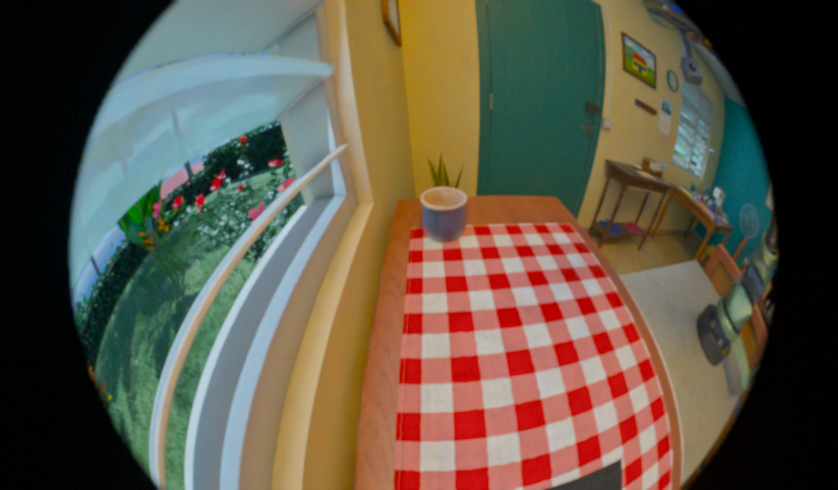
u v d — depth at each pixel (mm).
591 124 1113
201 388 133
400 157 816
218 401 97
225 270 90
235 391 109
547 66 901
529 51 854
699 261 929
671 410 99
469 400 205
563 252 373
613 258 1508
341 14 178
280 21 122
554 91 1012
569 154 1301
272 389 135
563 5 526
